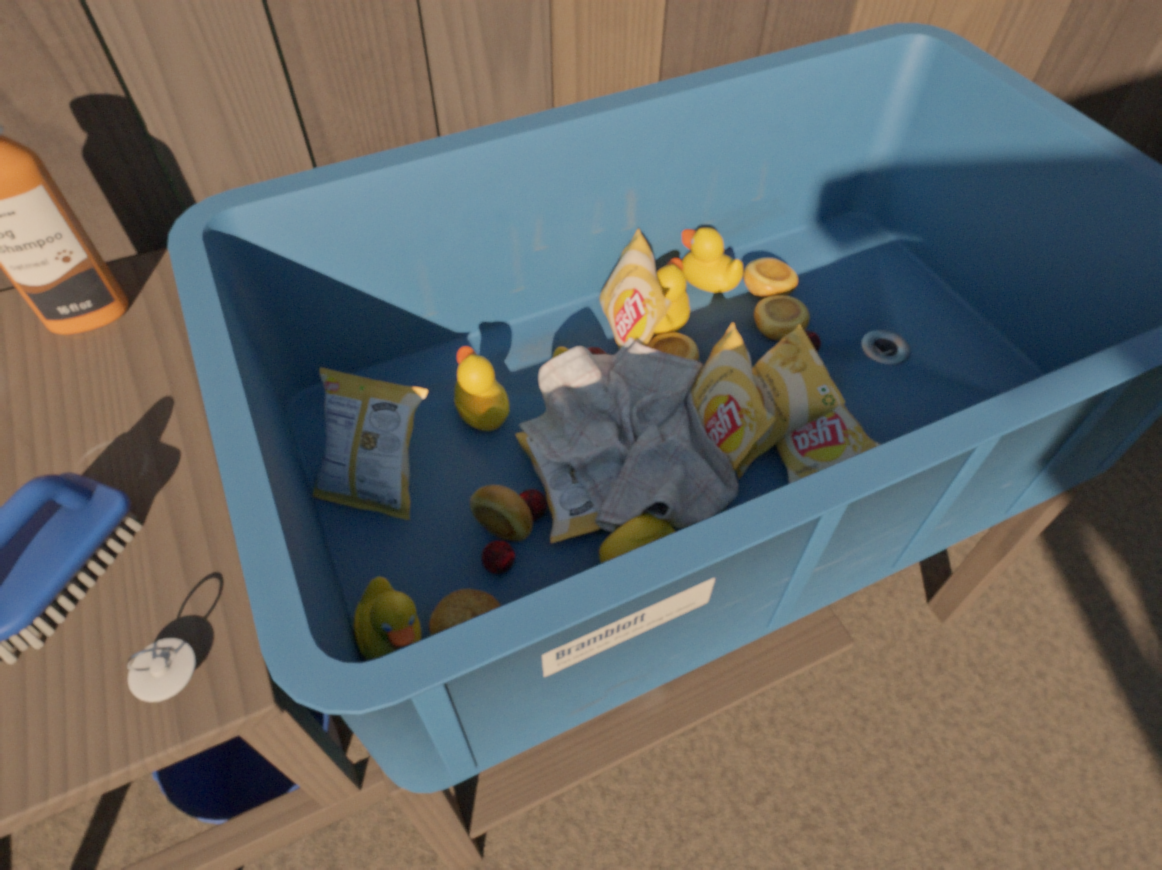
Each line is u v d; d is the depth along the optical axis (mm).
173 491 601
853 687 1295
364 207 846
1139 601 1390
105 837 1156
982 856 1145
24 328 706
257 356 870
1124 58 1332
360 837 1157
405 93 828
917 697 1286
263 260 840
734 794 1195
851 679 1303
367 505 891
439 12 782
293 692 488
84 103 705
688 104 933
